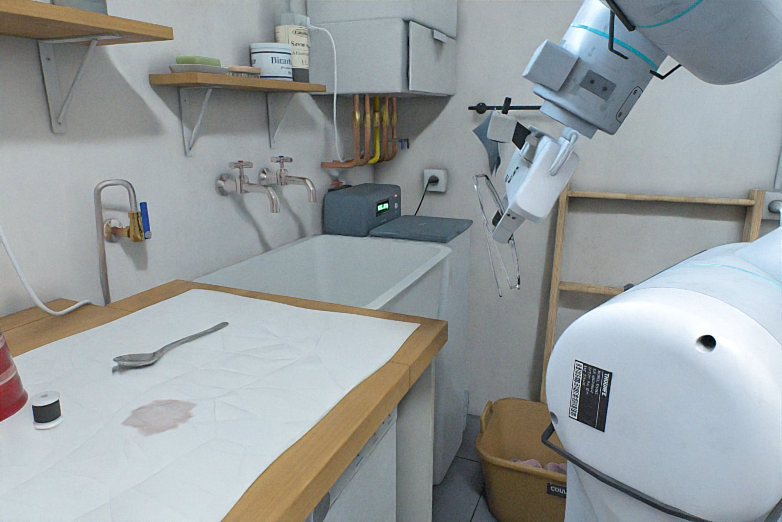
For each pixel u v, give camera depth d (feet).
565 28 5.593
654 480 0.851
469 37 6.006
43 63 2.872
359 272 5.339
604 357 0.874
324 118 5.644
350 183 6.348
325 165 5.654
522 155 2.069
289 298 3.094
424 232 5.247
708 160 5.377
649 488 0.860
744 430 0.739
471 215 6.531
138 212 3.256
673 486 0.830
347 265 5.380
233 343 2.479
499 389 6.985
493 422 5.770
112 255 3.424
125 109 3.397
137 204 3.560
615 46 1.599
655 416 0.829
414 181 6.719
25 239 2.906
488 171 6.308
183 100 3.802
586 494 0.985
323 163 5.663
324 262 5.452
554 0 5.568
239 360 2.306
